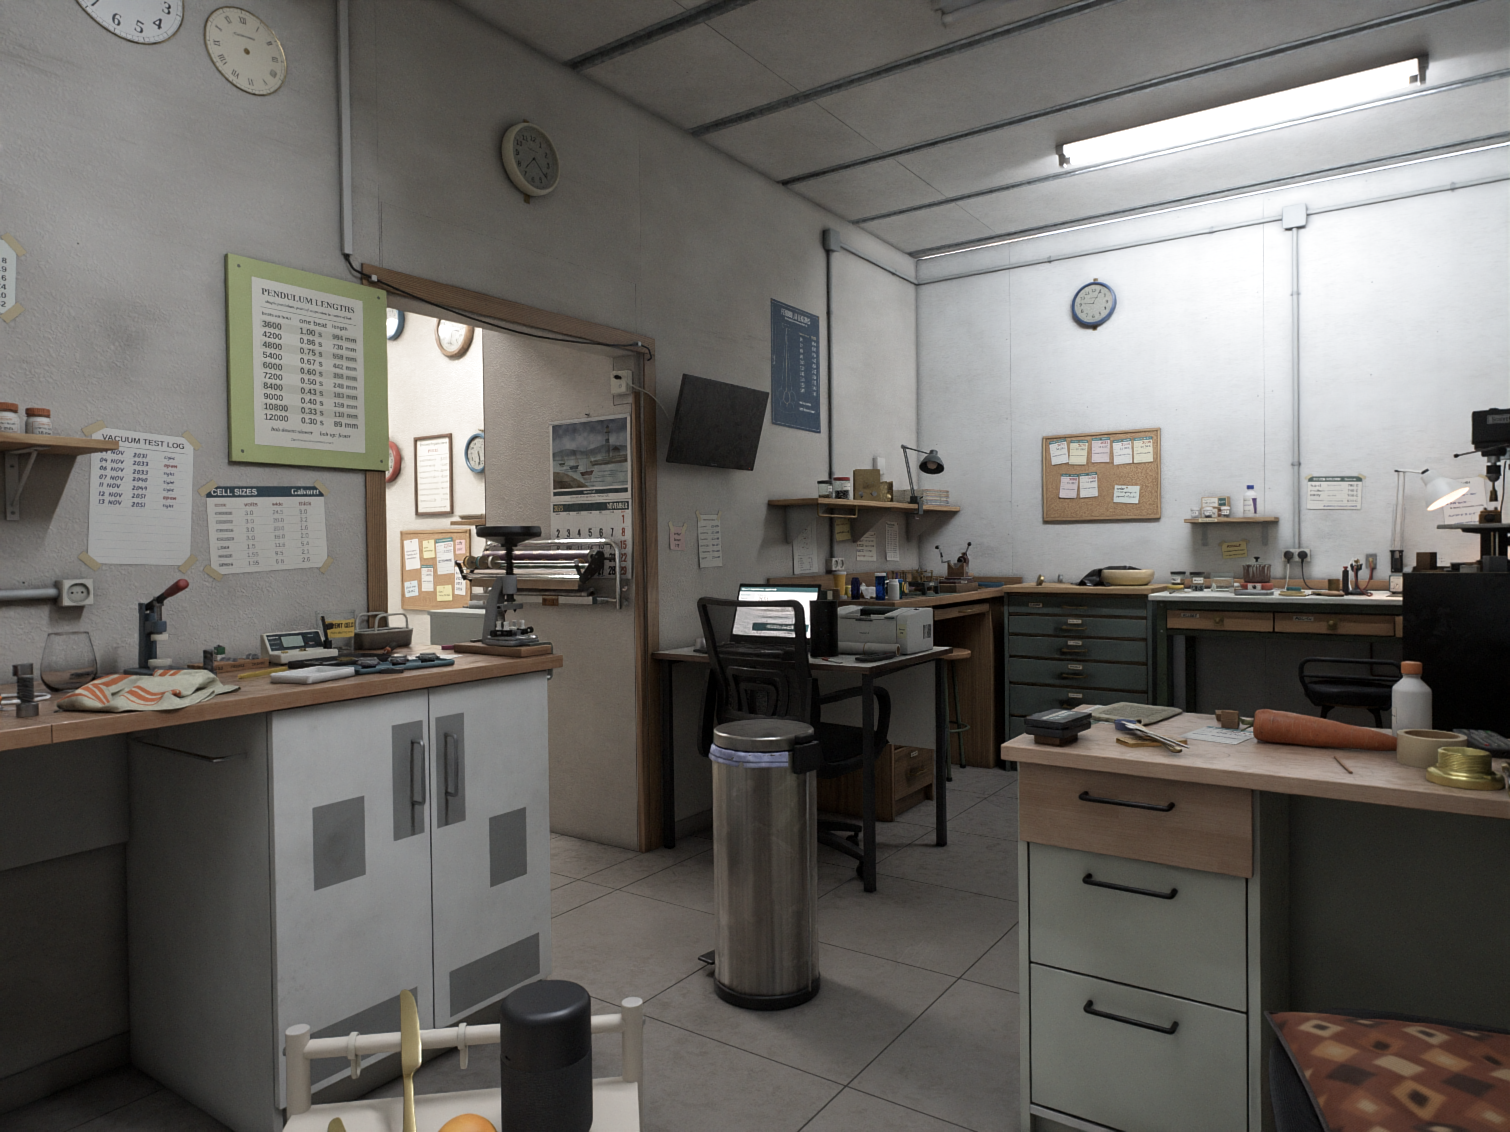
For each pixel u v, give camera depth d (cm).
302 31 248.3
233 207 233.7
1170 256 473.3
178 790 198.4
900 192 445.6
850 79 336.6
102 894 210.1
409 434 560.1
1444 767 144.7
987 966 257.1
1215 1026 162.1
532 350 385.3
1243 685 458.5
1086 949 174.1
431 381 547.8
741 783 234.7
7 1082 195.3
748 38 309.0
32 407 190.2
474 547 529.4
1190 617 408.6
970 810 407.9
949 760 458.7
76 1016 206.0
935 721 360.9
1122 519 488.5
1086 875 172.3
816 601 330.9
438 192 282.7
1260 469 452.7
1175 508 474.2
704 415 364.3
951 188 441.7
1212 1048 162.4
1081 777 172.1
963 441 536.1
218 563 230.5
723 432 376.6
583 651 372.3
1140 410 482.6
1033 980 179.7
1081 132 383.1
